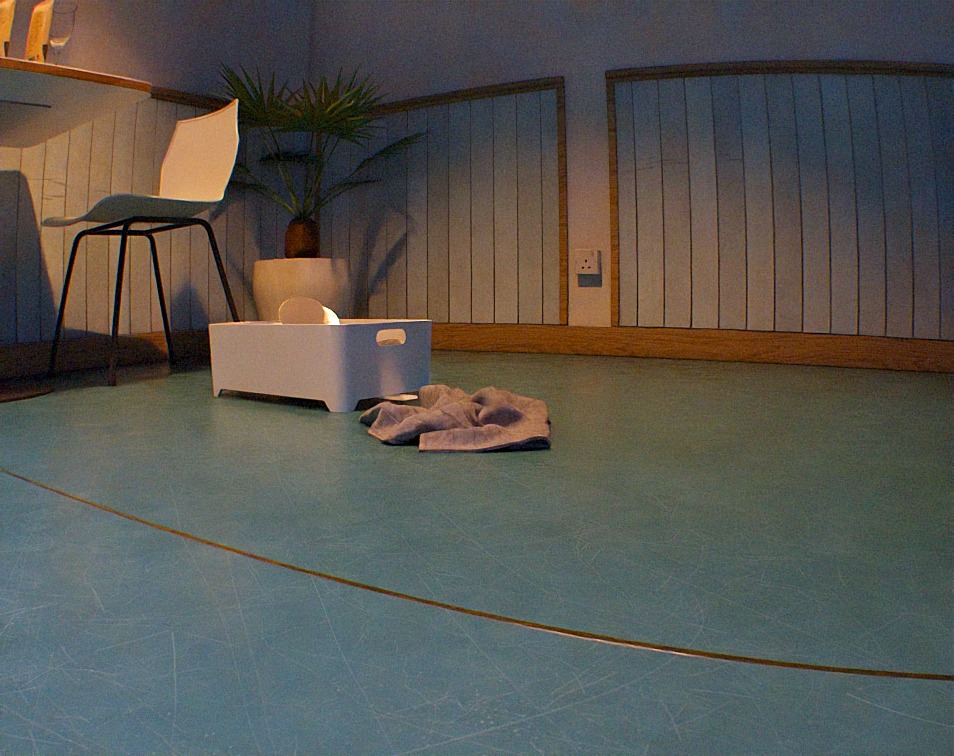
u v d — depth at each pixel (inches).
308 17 118.49
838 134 80.84
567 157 99.86
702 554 21.04
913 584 17.05
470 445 37.24
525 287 105.00
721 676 13.58
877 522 22.81
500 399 40.00
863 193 80.37
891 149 77.59
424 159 110.88
